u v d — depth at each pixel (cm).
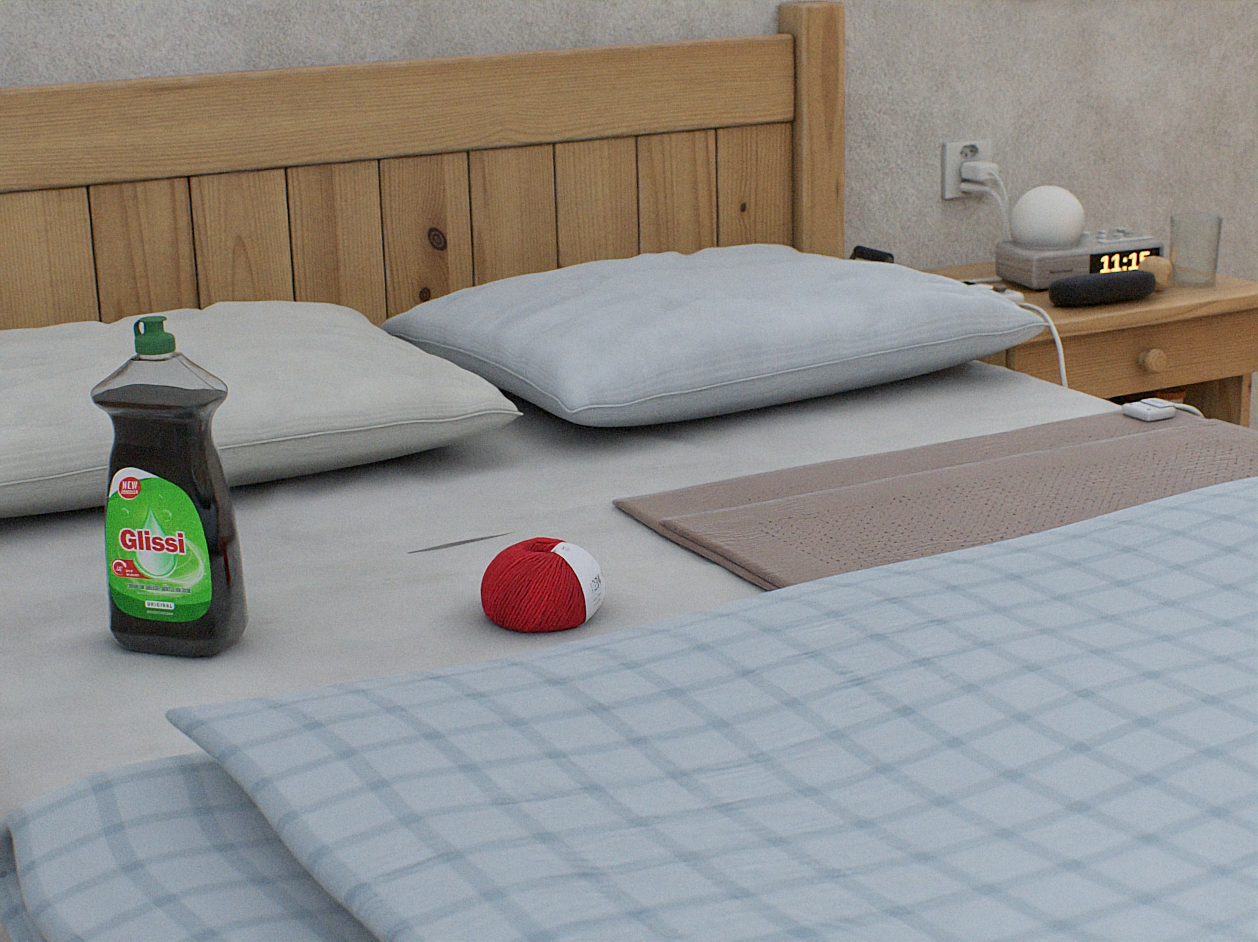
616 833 104.9
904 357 247.6
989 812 106.7
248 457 213.4
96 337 231.0
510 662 128.8
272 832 117.8
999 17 317.7
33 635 179.2
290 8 267.3
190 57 262.9
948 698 120.4
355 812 108.3
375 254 275.2
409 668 169.8
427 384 221.0
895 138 314.1
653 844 103.7
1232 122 343.7
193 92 258.4
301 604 184.8
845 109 308.9
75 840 117.3
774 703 120.3
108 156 255.5
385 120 270.7
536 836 104.7
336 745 116.4
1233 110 343.2
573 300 246.9
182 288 264.4
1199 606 134.3
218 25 263.6
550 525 205.3
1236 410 307.8
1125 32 329.3
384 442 219.0
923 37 312.3
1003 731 115.8
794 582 183.0
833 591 138.5
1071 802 107.4
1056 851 102.0
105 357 222.4
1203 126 341.0
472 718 119.0
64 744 156.5
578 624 176.9
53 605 186.6
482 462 227.3
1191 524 150.1
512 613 175.3
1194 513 152.6
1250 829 103.4
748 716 118.8
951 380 256.5
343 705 122.1
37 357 222.9
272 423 213.7
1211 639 128.0
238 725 120.5
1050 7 321.6
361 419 217.3
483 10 279.3
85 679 169.0
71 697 165.4
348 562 196.4
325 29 270.0
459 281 281.6
